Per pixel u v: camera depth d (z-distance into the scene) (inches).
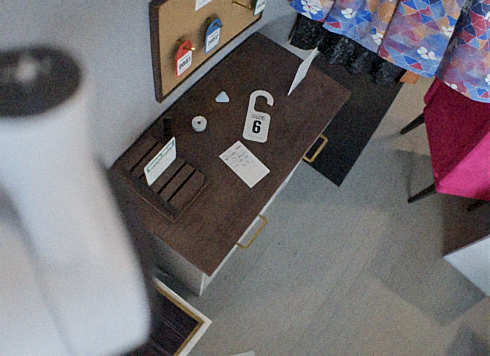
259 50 46.77
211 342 66.55
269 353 67.64
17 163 4.94
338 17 46.07
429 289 78.04
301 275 74.33
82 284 5.64
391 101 94.92
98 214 6.17
